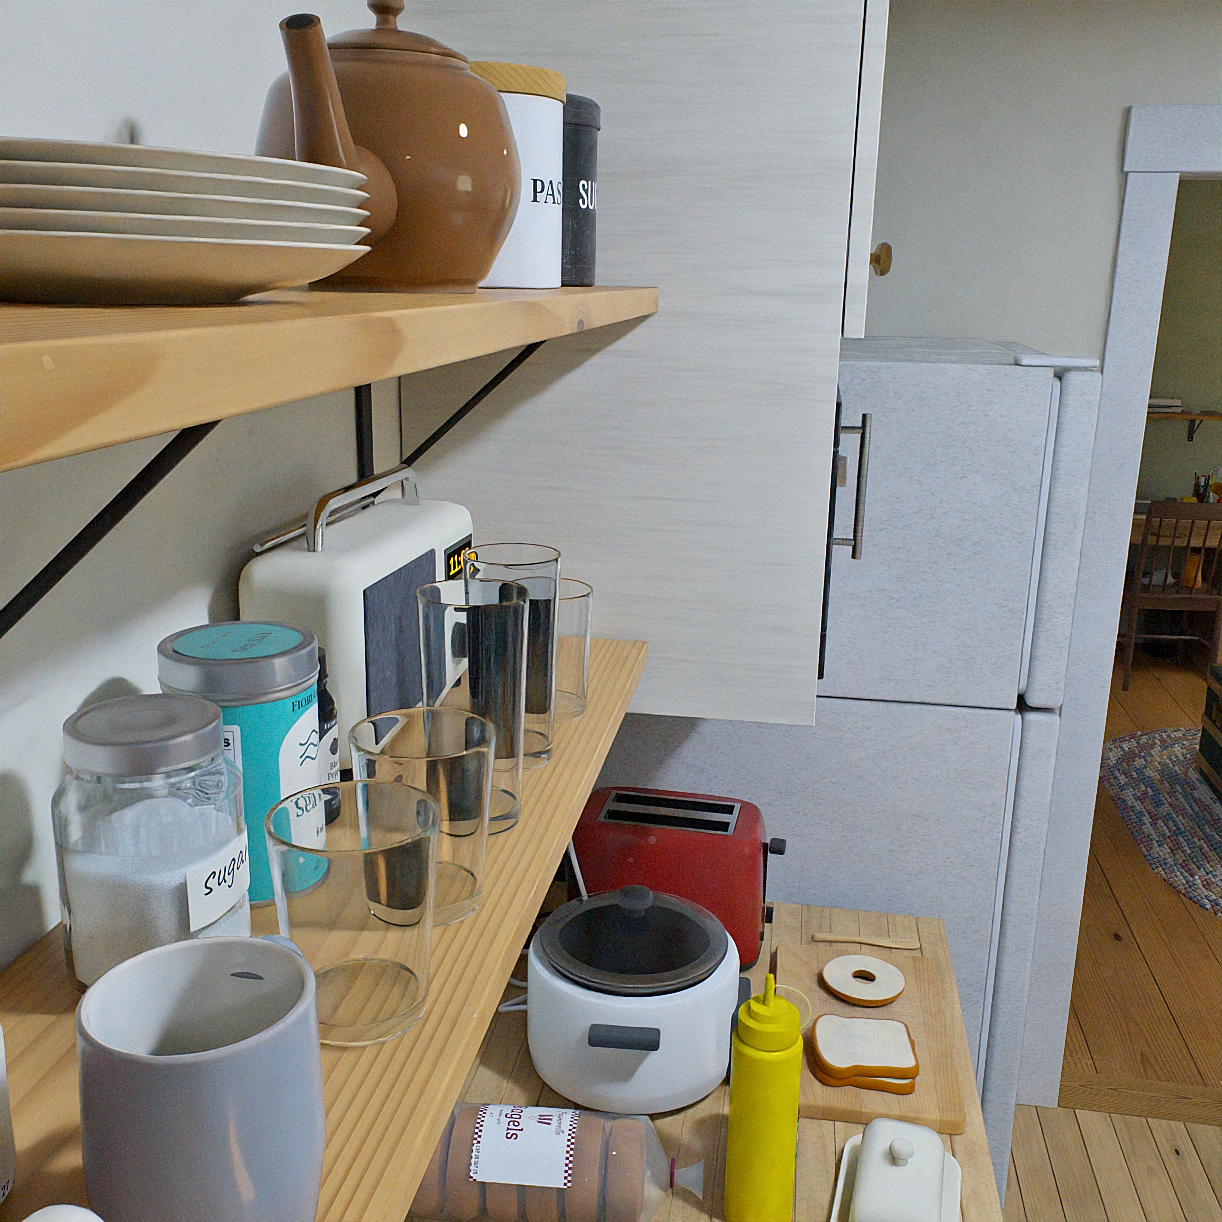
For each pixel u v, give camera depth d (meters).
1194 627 6.220
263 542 0.824
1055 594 1.751
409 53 0.626
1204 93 2.312
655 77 1.066
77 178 0.351
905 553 1.769
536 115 0.825
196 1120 0.404
